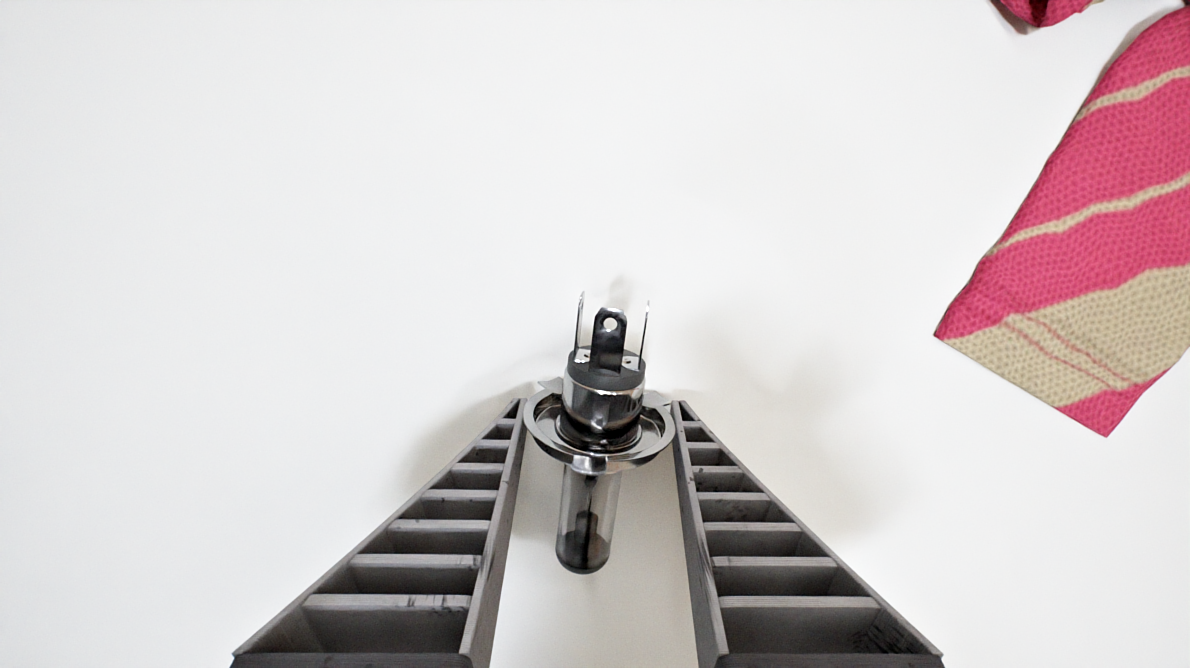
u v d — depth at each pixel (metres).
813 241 0.163
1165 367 0.160
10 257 0.175
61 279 0.175
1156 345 0.159
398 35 0.162
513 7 0.159
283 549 0.182
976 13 0.154
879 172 0.160
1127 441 0.165
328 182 0.168
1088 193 0.155
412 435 0.176
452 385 0.173
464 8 0.160
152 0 0.164
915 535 0.172
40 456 0.183
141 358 0.177
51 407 0.180
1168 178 0.154
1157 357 0.160
